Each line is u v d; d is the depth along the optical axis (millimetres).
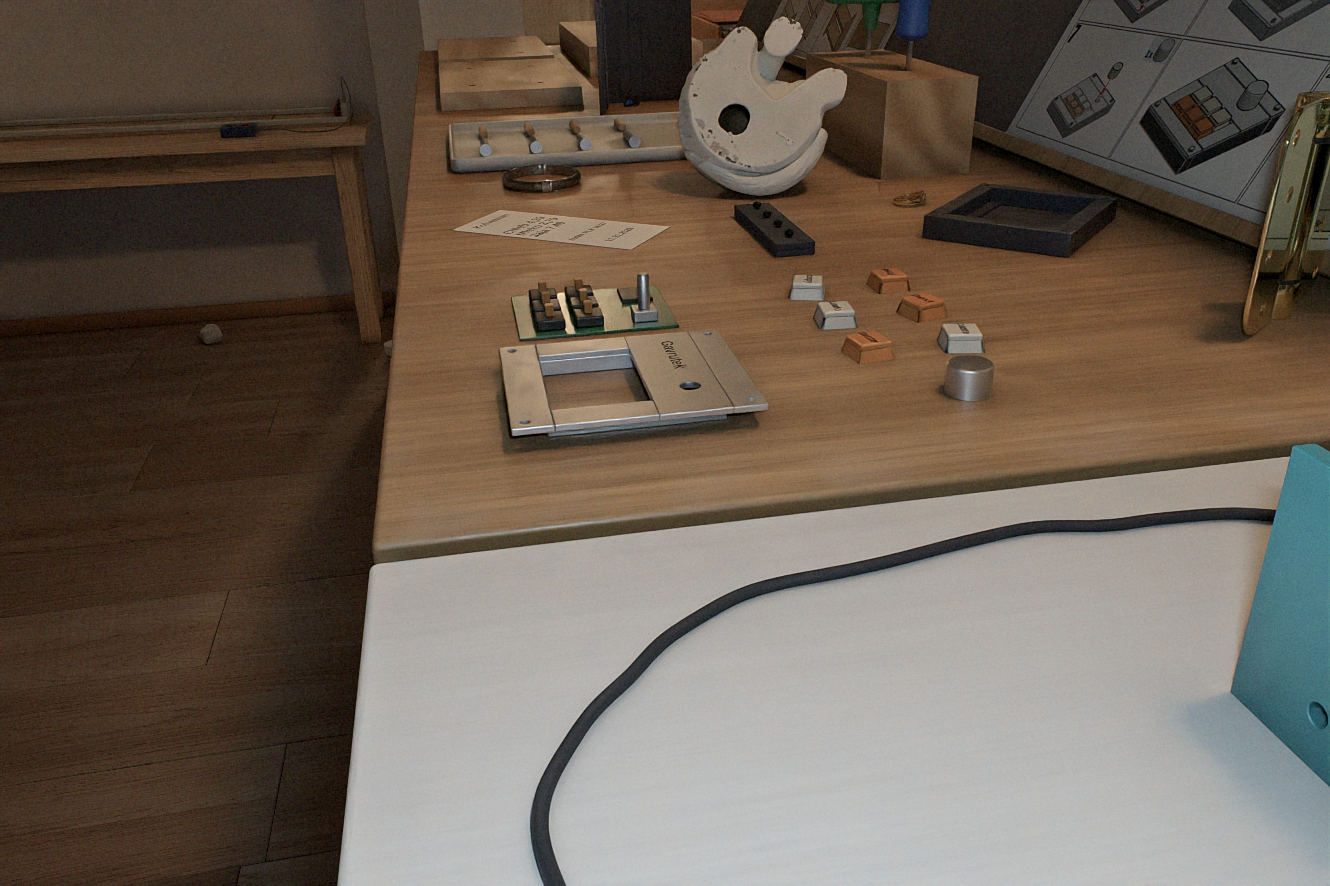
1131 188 707
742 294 575
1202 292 560
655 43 1149
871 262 622
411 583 331
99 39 2504
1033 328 518
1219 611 309
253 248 2764
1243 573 326
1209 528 350
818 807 245
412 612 317
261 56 2581
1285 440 407
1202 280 577
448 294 586
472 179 844
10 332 2727
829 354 494
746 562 337
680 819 242
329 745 1352
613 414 415
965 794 247
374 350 2595
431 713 276
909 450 405
